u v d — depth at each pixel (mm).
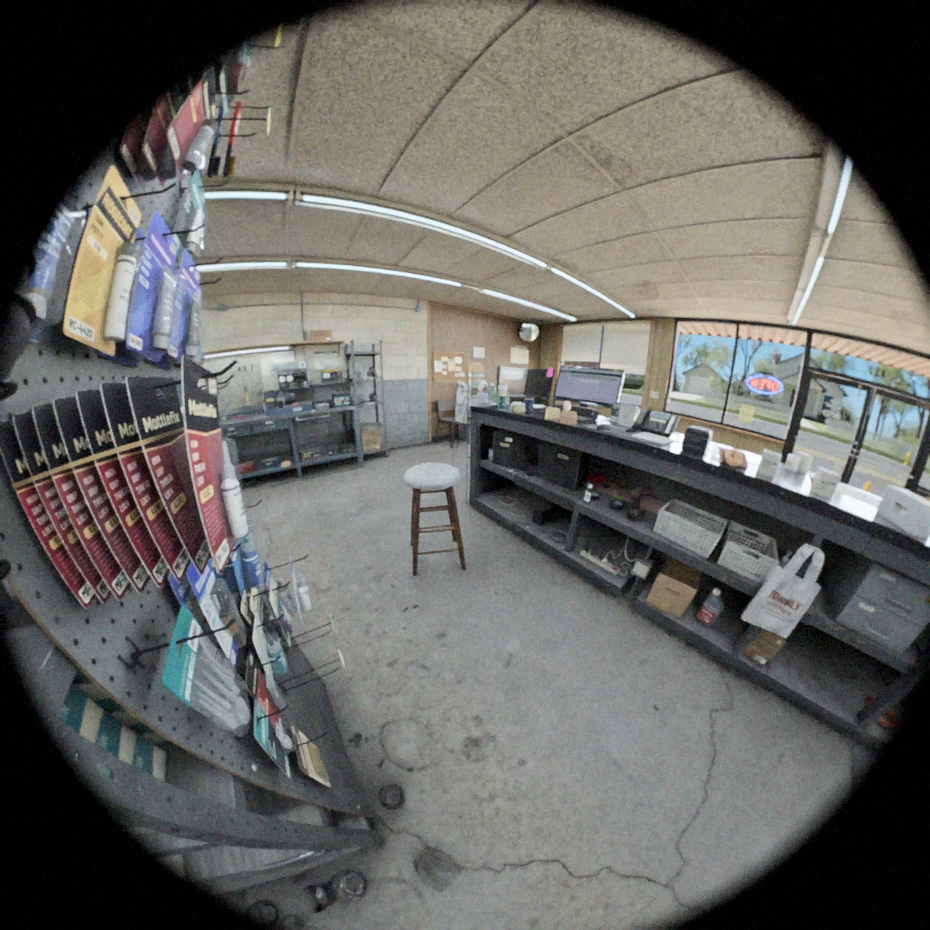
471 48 293
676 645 1090
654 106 405
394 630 1272
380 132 697
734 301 2099
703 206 915
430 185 1177
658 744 662
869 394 1367
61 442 71
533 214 1486
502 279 2979
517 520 2214
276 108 402
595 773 615
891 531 324
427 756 708
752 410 2847
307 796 276
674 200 968
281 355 3053
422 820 492
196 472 132
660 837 347
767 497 744
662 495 1721
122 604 135
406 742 752
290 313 2916
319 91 389
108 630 105
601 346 4704
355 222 1524
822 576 753
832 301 1088
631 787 538
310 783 320
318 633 1189
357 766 638
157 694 130
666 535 1240
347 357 3620
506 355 5397
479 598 1520
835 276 798
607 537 1957
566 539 1947
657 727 729
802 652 729
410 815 504
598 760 659
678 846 298
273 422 2755
